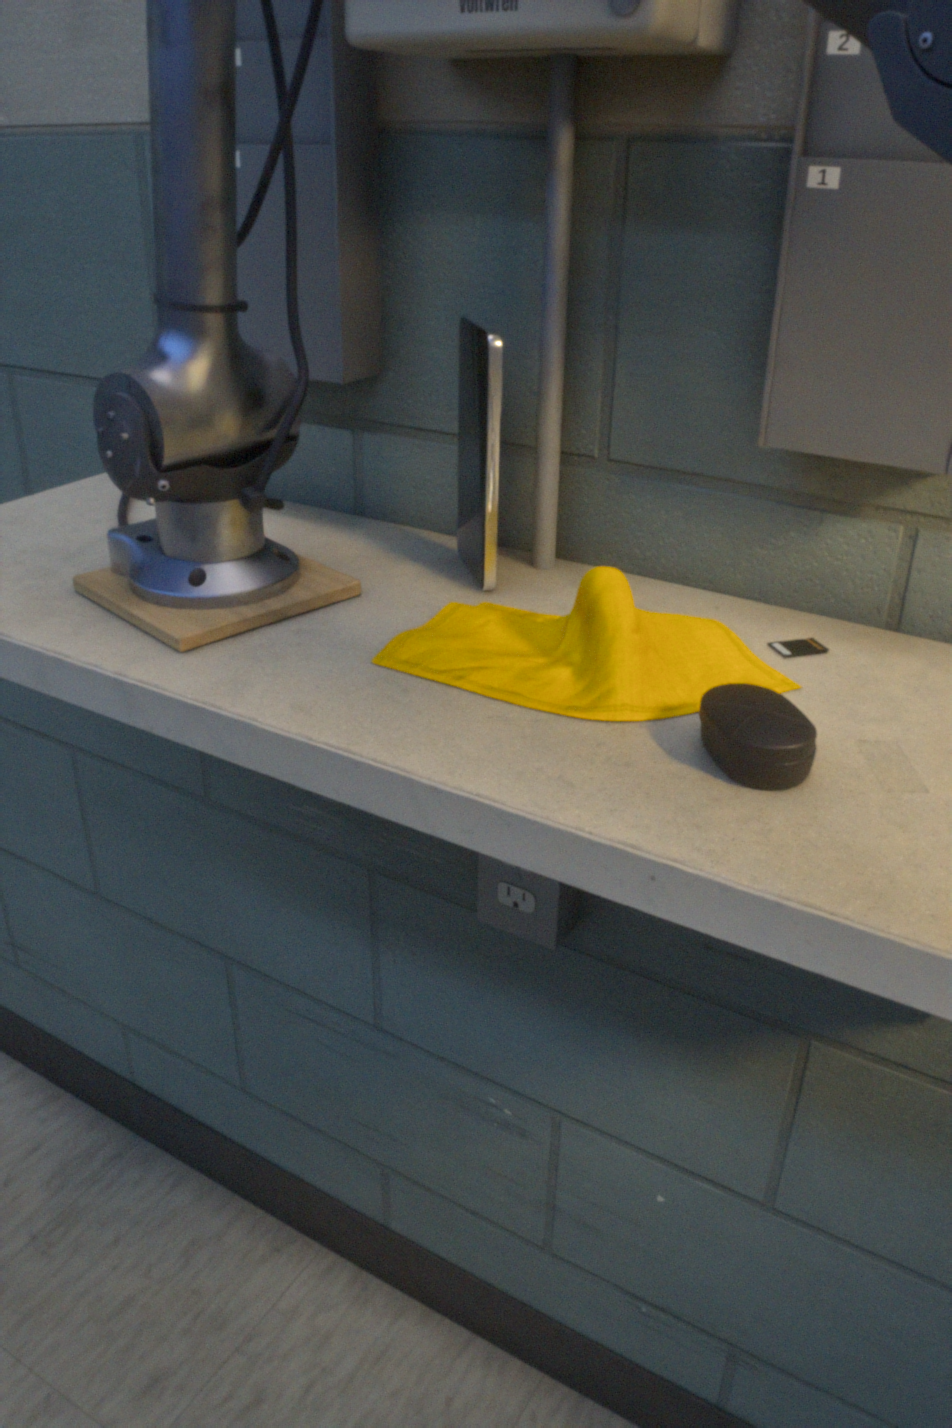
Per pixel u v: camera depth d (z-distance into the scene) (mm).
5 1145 1446
